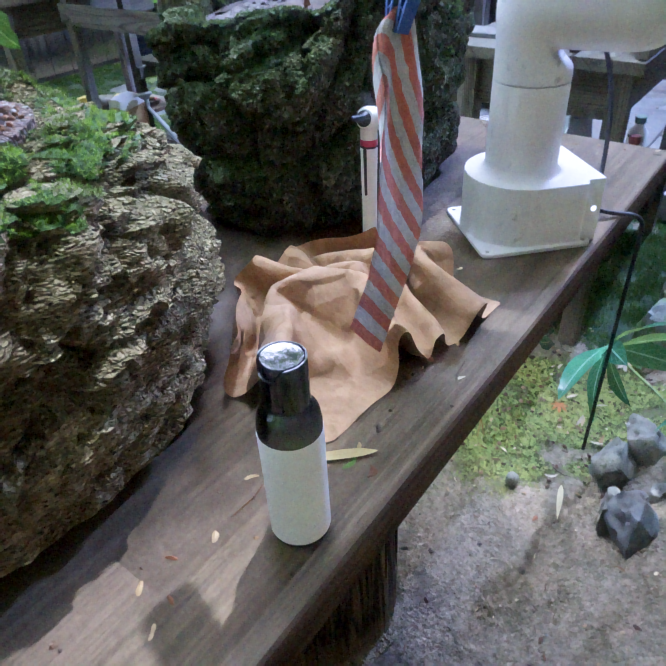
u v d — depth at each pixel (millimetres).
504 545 1192
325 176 701
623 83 1286
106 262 383
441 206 819
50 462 367
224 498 447
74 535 427
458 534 1217
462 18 758
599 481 1252
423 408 513
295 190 714
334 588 403
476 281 666
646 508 1109
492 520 1239
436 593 1120
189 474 466
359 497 442
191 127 701
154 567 404
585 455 1366
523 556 1172
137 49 2535
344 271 567
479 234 722
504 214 689
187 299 462
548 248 708
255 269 621
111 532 427
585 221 712
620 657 922
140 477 466
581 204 686
